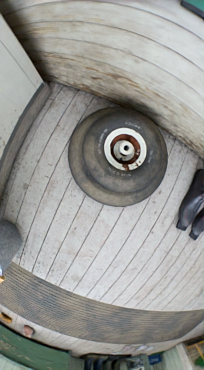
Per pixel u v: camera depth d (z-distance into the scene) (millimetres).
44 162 553
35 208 568
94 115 448
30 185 561
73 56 310
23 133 510
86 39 216
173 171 545
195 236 544
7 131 390
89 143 382
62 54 308
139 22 117
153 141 372
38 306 622
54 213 568
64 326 639
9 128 392
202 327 676
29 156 551
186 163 540
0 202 561
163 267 582
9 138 418
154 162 378
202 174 484
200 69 161
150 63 236
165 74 246
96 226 569
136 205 559
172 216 560
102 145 381
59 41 241
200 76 178
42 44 258
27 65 275
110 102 527
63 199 563
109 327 629
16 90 313
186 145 528
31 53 314
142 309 611
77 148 453
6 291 619
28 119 489
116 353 684
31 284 604
